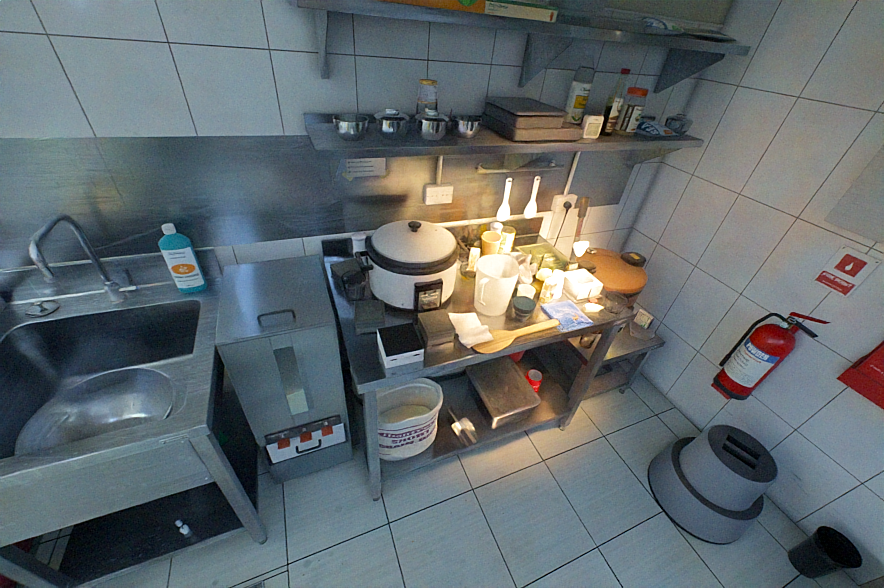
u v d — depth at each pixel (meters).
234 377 1.146
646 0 1.416
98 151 1.052
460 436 1.656
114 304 1.222
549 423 1.992
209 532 1.279
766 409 1.713
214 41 1.009
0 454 0.994
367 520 1.533
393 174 1.437
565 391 2.014
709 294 1.867
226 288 1.240
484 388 1.709
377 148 1.062
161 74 1.007
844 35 1.284
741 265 1.708
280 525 1.489
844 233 1.369
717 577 1.485
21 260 1.135
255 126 1.164
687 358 2.038
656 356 2.223
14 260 1.129
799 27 1.387
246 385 1.185
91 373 1.296
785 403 1.638
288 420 1.365
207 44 1.007
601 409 2.098
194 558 1.377
